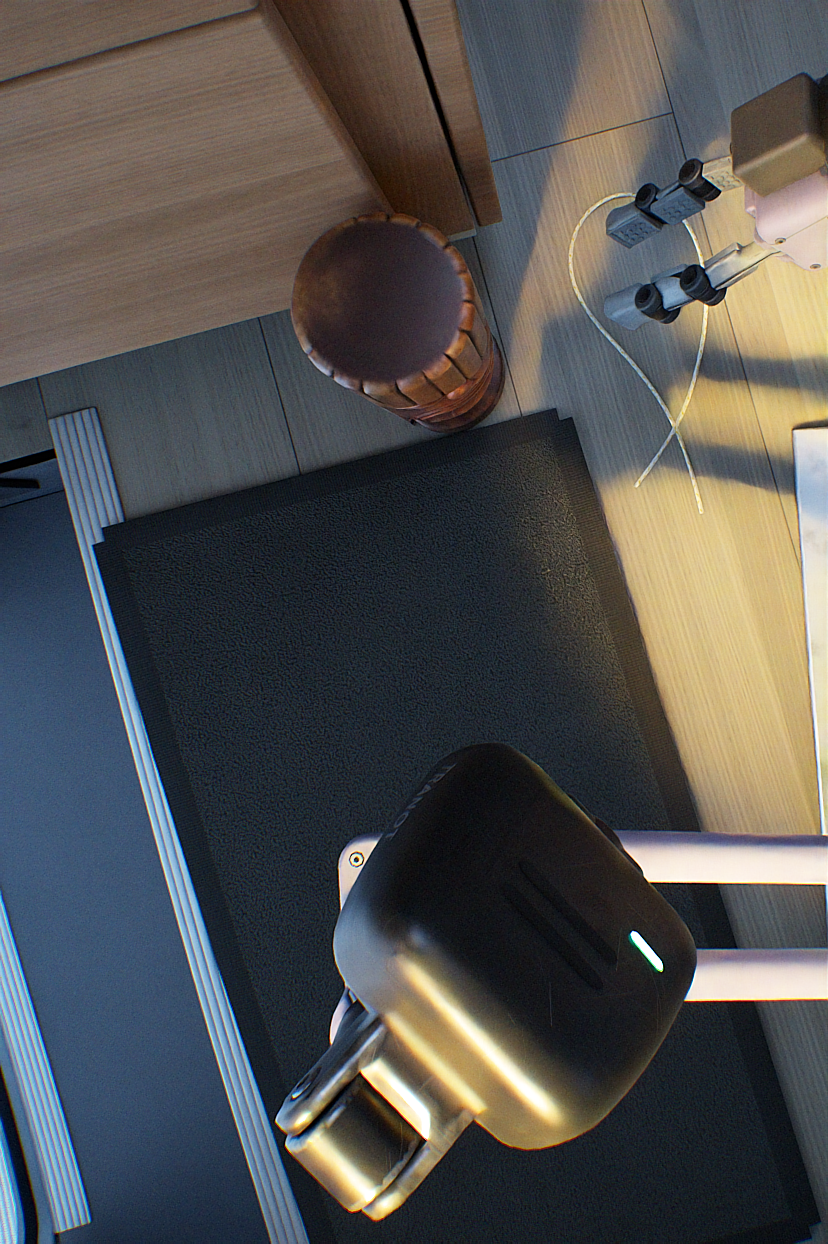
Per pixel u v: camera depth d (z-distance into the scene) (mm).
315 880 704
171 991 905
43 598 916
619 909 273
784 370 723
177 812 706
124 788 910
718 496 720
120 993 904
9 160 355
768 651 717
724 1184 700
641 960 269
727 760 714
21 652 914
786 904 711
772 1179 700
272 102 368
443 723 709
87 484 717
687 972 280
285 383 722
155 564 712
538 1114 240
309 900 704
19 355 589
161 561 712
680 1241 697
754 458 721
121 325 586
